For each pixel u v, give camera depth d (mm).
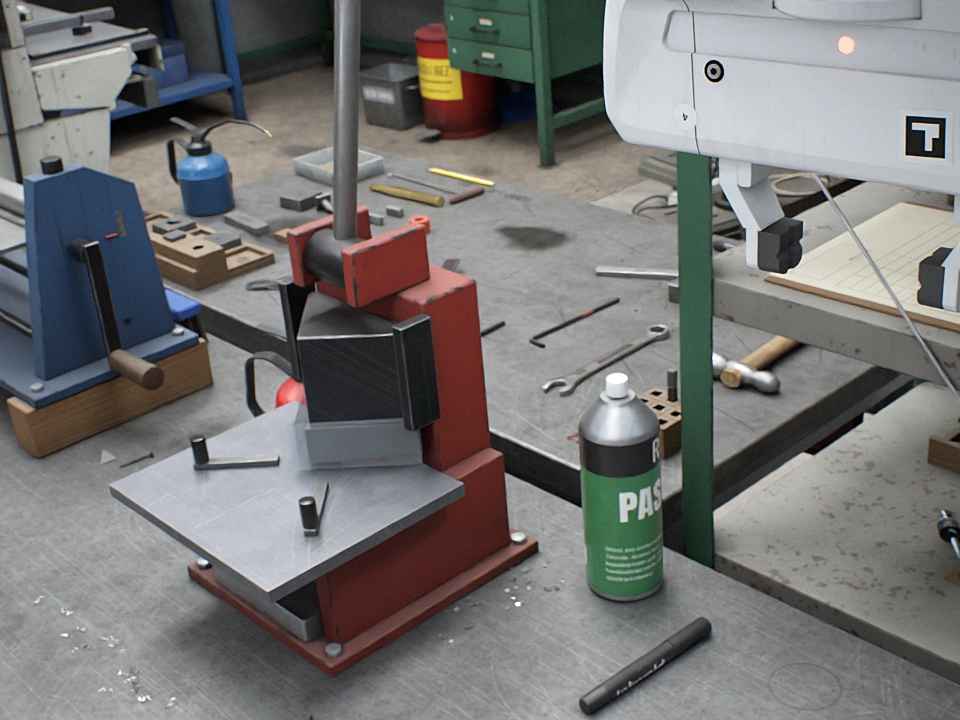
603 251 1876
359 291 1077
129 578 1241
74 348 1489
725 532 1277
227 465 1168
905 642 1113
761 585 1217
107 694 1091
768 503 1316
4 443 1507
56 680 1114
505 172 4952
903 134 442
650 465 1090
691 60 487
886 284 996
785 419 1404
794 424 1413
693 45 487
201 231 2064
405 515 1075
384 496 1105
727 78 480
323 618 1103
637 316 1669
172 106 6285
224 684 1090
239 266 1908
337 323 1124
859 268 1112
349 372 1114
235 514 1099
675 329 1625
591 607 1140
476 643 1110
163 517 1105
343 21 1042
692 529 1254
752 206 506
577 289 1762
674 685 1041
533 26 4741
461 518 1161
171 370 1550
